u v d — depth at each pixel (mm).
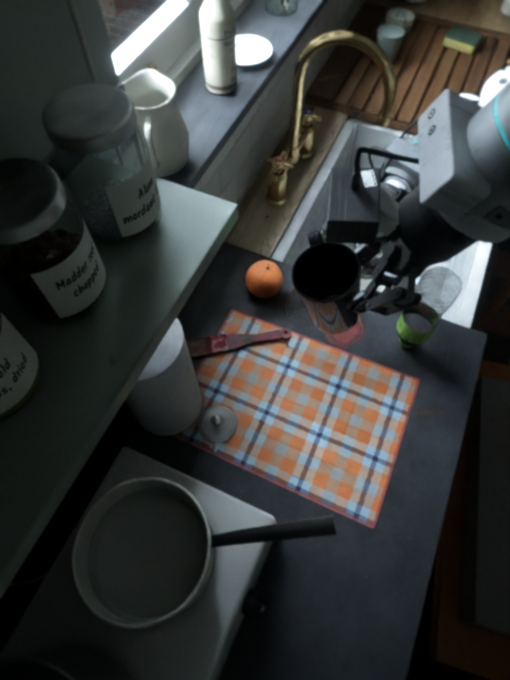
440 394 853
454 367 880
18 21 420
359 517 749
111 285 460
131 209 444
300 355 892
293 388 859
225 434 808
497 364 1714
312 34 1169
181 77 951
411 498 764
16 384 370
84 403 400
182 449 804
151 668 591
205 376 871
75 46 491
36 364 395
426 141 378
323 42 869
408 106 1268
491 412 1517
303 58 910
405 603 691
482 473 1422
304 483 775
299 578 707
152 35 863
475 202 352
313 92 1293
